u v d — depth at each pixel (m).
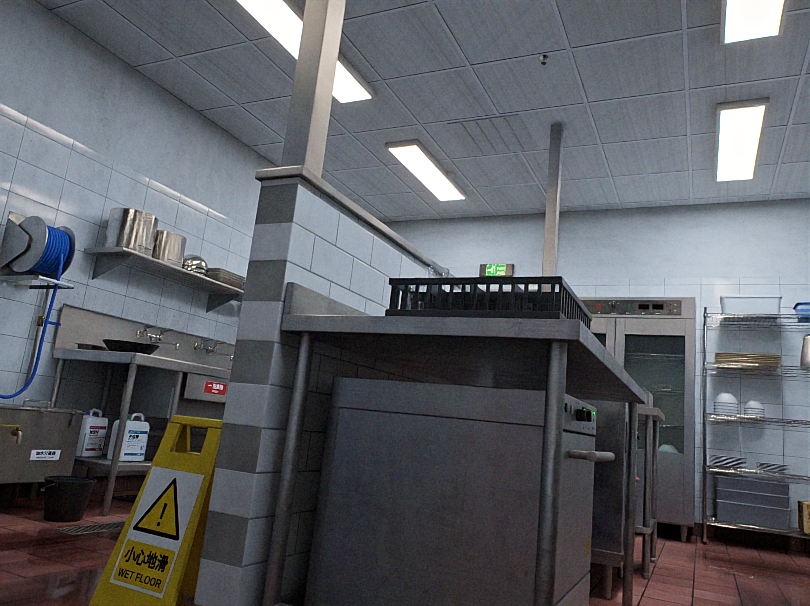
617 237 5.879
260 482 1.402
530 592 1.203
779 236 5.296
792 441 4.919
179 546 1.497
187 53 4.065
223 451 1.437
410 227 6.874
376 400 1.440
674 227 5.679
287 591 1.495
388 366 1.972
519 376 1.963
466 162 5.268
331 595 1.376
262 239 1.536
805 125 4.158
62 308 3.809
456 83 4.088
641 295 5.664
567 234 6.093
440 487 1.327
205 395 3.939
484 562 1.253
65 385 3.861
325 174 5.843
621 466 2.712
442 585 1.278
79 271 3.942
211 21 3.700
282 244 1.505
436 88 4.173
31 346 3.662
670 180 5.208
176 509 1.554
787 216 5.305
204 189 4.927
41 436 3.204
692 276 5.517
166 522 1.548
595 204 5.890
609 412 2.784
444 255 6.614
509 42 3.607
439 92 4.219
